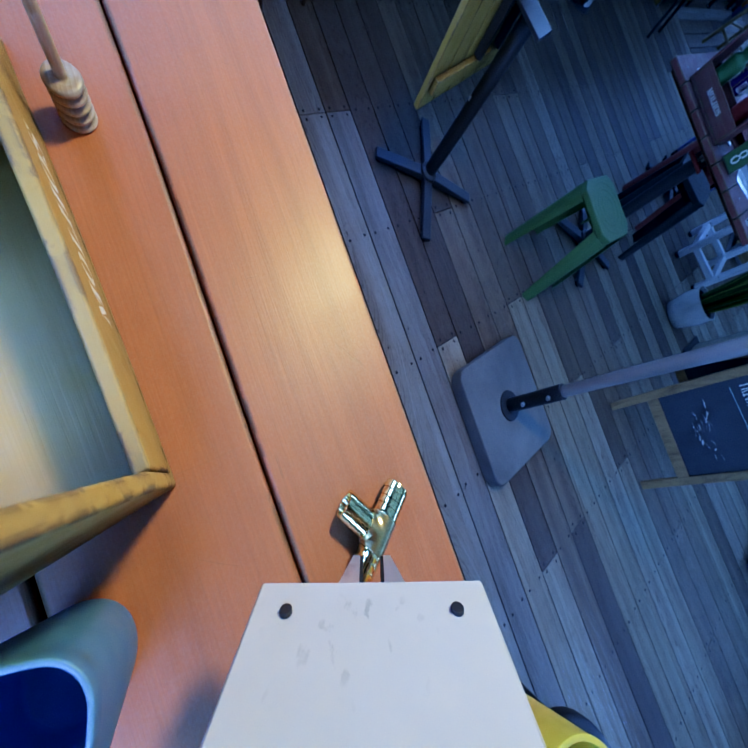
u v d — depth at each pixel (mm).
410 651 131
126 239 226
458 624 141
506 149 2046
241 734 107
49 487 182
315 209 294
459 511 1427
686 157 2049
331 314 283
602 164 2542
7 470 177
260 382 248
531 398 1416
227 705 114
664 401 1849
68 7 238
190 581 208
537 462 1681
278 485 240
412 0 1909
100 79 238
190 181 252
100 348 156
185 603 205
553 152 2275
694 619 1996
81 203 219
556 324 1949
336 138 1501
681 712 1796
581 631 1604
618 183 2598
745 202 1440
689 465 1841
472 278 1714
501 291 1792
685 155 2088
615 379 1117
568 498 1731
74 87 207
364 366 287
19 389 184
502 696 116
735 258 3253
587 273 2188
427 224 1598
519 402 1475
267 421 245
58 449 186
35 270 197
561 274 1689
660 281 2604
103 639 140
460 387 1477
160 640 197
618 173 2627
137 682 189
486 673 123
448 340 1590
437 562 284
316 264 285
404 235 1570
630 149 2791
